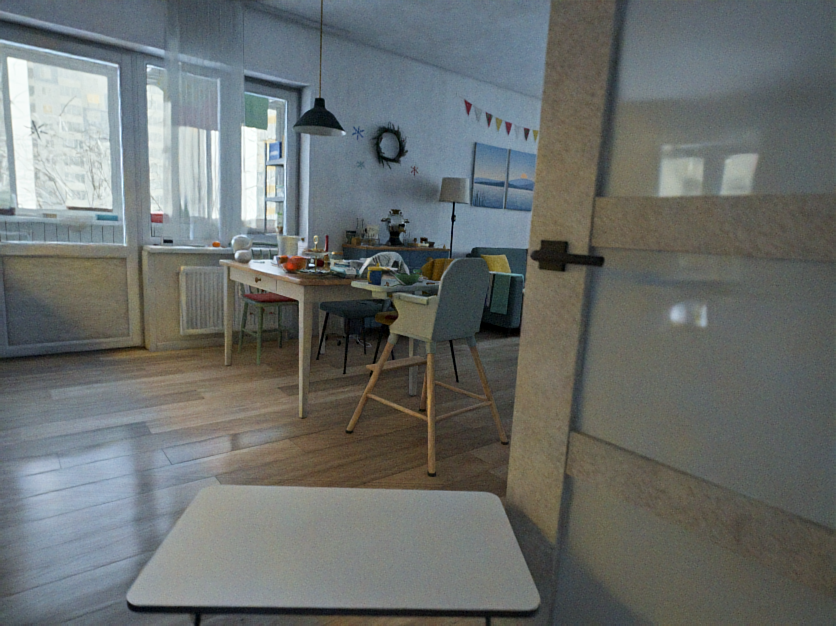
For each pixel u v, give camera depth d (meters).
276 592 0.716
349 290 2.815
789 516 0.649
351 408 2.942
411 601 0.712
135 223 3.869
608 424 0.854
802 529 0.637
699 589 0.754
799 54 0.622
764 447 0.677
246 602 0.694
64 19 3.271
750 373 0.685
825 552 0.620
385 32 4.315
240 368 3.613
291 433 2.548
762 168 0.659
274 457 2.278
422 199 5.295
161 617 1.337
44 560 1.530
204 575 0.742
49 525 1.701
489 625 0.949
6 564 1.504
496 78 5.427
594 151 0.823
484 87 5.570
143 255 3.894
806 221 0.615
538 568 0.967
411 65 4.946
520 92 5.912
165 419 2.638
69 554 1.563
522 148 6.099
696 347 0.737
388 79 4.814
